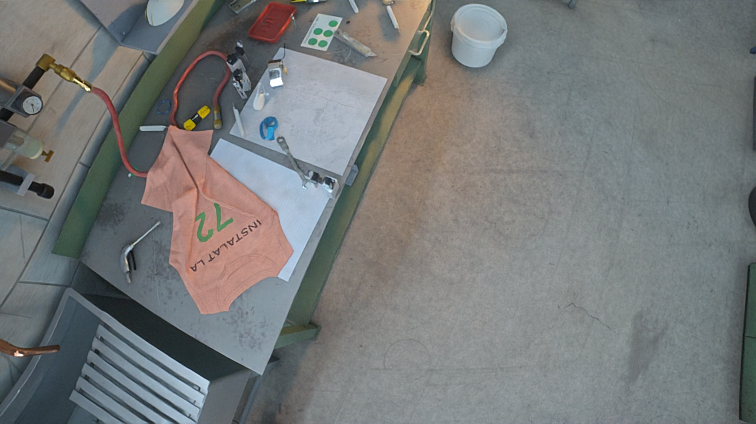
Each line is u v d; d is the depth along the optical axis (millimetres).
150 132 1122
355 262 1882
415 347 1767
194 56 1202
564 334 1764
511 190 1976
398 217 1942
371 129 1835
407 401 1694
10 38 664
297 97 1139
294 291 985
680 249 1866
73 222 947
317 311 1818
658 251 1867
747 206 1933
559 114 2102
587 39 2271
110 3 829
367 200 1968
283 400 1694
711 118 2116
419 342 1773
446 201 1963
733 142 2064
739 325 1727
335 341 1778
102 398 862
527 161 2020
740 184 1976
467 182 1990
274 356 1753
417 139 2058
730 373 1656
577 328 1770
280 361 1749
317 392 1708
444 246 1900
